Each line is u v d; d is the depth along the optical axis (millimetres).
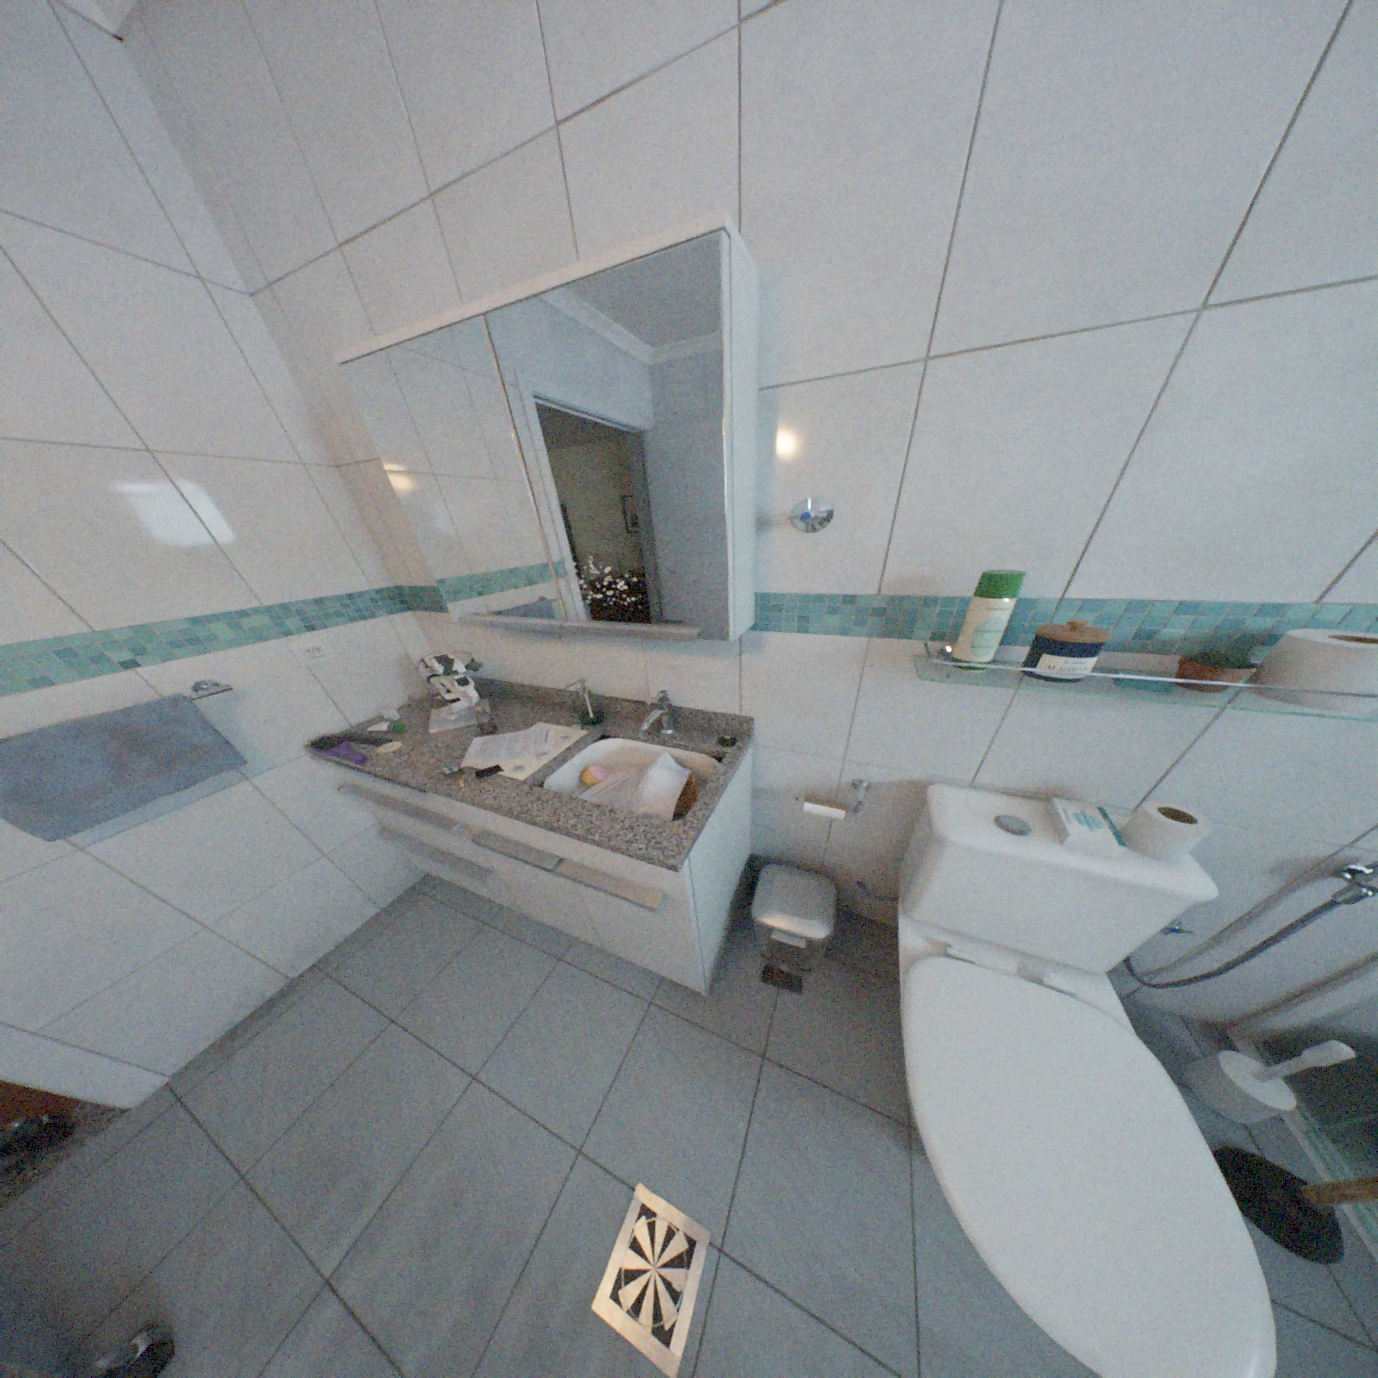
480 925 1275
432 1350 614
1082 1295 441
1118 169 392
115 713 739
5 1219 757
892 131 429
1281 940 733
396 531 1085
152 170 720
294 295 811
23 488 664
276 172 693
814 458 622
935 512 600
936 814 759
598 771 992
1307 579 493
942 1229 693
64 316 670
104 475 730
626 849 662
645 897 751
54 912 763
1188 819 622
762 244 514
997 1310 621
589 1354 604
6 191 611
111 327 711
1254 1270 452
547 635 1082
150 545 790
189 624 854
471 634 1211
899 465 586
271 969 1094
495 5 489
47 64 622
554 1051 958
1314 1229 640
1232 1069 785
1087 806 713
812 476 636
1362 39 321
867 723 849
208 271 795
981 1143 549
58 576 706
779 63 433
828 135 447
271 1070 951
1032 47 375
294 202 709
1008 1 367
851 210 470
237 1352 620
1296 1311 609
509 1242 703
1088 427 493
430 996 1086
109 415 724
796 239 500
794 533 694
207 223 784
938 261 466
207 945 968
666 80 470
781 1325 618
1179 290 416
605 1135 821
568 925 1102
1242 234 385
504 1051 962
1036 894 708
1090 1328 424
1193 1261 456
